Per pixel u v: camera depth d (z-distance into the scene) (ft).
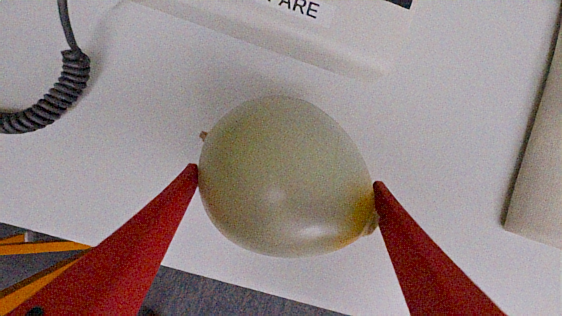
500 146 0.554
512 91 0.558
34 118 0.430
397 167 0.531
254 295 2.826
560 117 0.515
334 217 0.272
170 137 0.489
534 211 0.507
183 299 2.755
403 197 0.531
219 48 0.501
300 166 0.264
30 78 0.468
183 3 0.416
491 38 0.556
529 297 0.555
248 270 0.500
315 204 0.265
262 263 0.502
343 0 0.407
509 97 0.558
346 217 0.277
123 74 0.483
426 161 0.537
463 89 0.548
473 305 0.188
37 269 2.624
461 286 0.203
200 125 0.495
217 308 2.787
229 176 0.276
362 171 0.299
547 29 0.569
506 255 0.551
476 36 0.552
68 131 0.473
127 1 0.486
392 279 0.527
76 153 0.473
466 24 0.551
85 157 0.475
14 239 2.253
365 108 0.527
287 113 0.290
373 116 0.528
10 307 1.186
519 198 0.524
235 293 2.807
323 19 0.410
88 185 0.474
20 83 0.466
